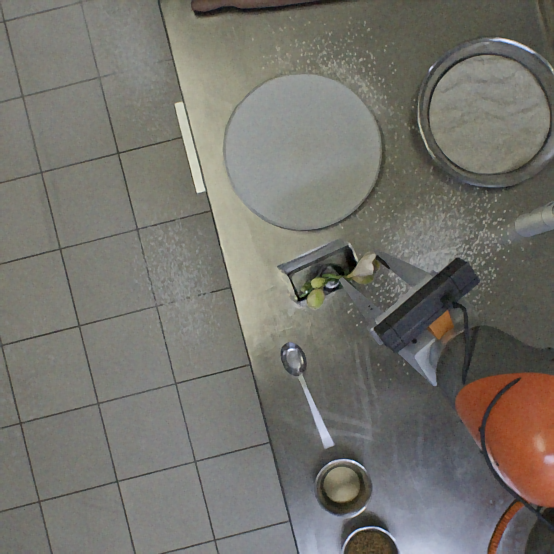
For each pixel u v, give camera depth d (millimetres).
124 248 2251
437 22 1448
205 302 2246
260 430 2232
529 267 1431
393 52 1445
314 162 1402
